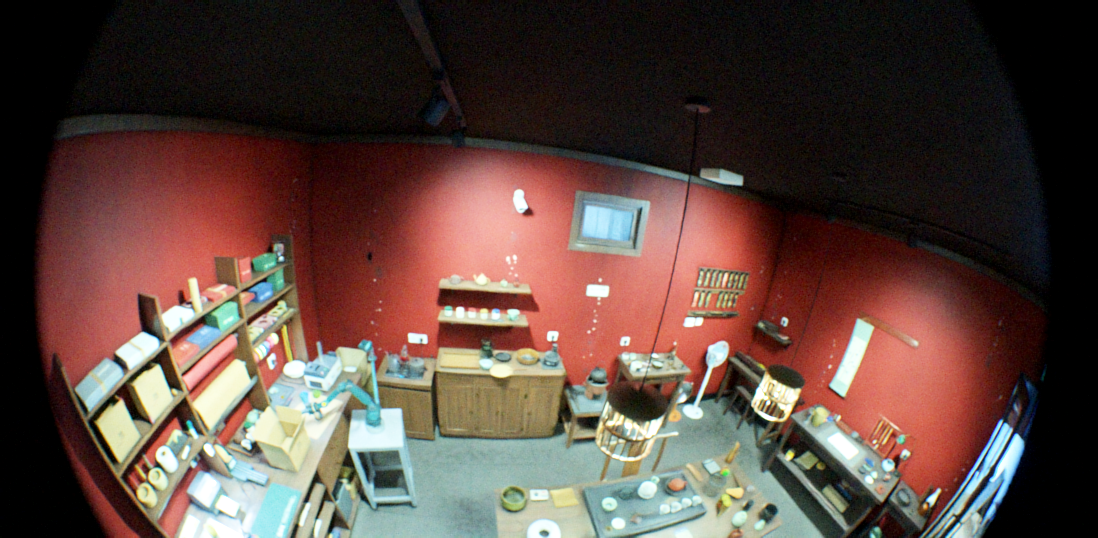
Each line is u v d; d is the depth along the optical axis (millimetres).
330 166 2229
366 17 423
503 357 2850
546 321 2983
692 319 3260
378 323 2704
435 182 2453
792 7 229
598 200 2729
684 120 1010
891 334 1641
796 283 2981
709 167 2000
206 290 1042
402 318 2732
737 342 3569
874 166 637
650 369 2990
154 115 442
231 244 1280
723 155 1451
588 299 2991
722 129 983
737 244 3135
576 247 2815
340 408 1742
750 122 801
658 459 1861
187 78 364
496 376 2626
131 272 480
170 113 538
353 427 1740
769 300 3405
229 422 1125
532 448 2821
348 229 2417
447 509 1982
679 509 1451
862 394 1852
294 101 965
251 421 1278
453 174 2461
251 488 889
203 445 771
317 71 677
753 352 3579
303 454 1255
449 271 2688
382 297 2643
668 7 355
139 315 527
